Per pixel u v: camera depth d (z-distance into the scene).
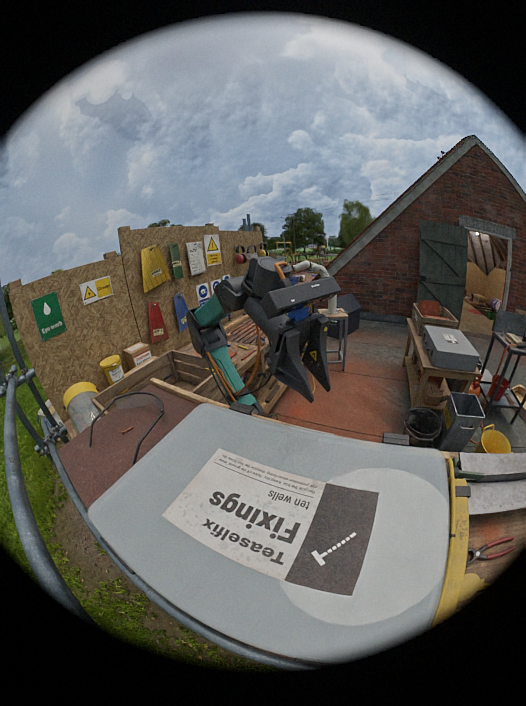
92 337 0.968
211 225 1.697
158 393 0.467
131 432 0.347
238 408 0.314
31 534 0.085
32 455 3.320
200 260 1.612
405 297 3.361
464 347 1.194
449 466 0.218
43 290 0.667
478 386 1.321
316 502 0.165
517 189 1.150
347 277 3.763
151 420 0.381
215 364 0.579
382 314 3.704
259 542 0.133
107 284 1.005
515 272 1.908
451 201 2.181
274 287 0.337
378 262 3.367
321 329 0.323
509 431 1.005
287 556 0.118
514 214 1.467
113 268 1.021
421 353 1.479
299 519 0.151
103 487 0.225
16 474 0.171
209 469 0.213
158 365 1.002
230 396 0.570
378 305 3.682
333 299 2.272
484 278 4.814
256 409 0.600
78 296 0.858
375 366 2.500
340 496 0.167
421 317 1.705
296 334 0.292
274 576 0.101
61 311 0.778
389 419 1.671
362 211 49.617
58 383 0.786
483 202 1.807
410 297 3.314
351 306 3.352
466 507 0.149
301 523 0.147
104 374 1.052
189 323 0.593
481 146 1.199
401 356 2.628
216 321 0.554
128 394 0.401
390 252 3.180
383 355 2.720
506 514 0.172
